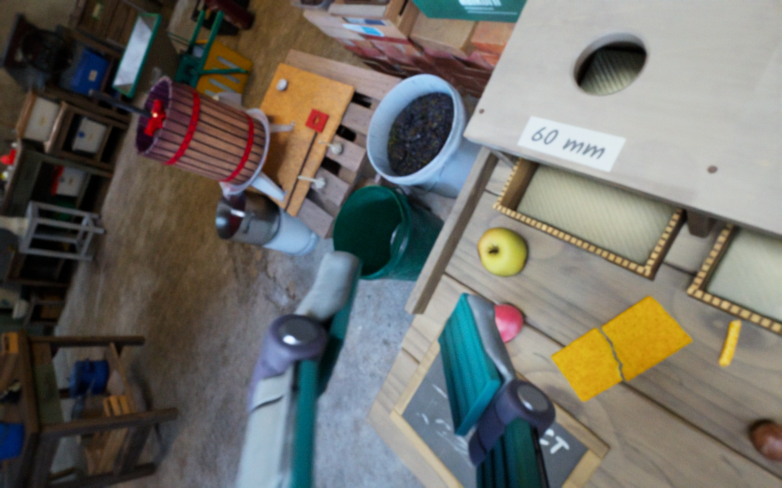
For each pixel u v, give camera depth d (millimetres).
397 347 1567
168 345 2773
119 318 3447
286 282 2088
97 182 4784
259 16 2947
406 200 1322
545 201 489
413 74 1627
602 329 433
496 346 120
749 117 275
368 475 1526
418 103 1392
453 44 1121
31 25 3877
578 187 467
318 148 1680
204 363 2429
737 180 272
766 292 346
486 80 1336
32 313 4696
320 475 1675
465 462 493
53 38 4013
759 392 348
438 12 1136
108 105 4499
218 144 1491
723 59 291
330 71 1770
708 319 382
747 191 267
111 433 2303
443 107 1289
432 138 1306
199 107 1428
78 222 4856
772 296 343
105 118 4249
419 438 538
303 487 64
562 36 376
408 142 1358
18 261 4233
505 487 87
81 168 4220
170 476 2410
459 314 140
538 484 81
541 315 481
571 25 372
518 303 501
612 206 440
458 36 1114
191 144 1428
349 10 1246
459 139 1196
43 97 4004
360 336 1697
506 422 101
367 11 1187
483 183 554
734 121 280
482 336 123
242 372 2168
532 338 482
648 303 411
